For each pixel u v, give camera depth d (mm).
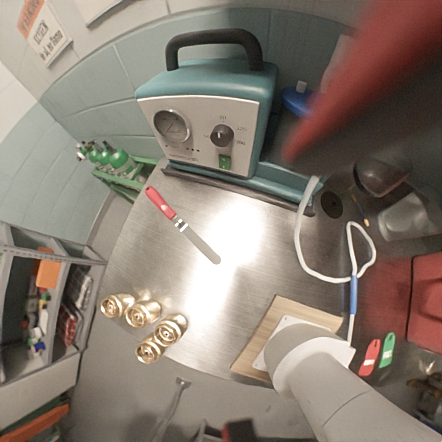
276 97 251
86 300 911
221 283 253
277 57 166
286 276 244
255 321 219
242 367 176
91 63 219
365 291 198
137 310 182
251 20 114
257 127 158
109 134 611
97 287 994
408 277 174
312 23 84
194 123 181
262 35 135
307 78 179
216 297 244
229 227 291
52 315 519
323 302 212
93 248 1242
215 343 208
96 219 1263
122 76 275
